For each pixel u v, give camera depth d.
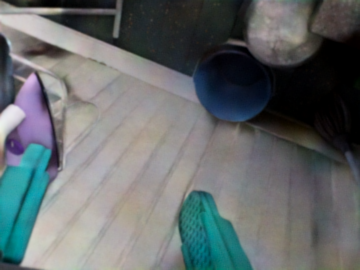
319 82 1.329
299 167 1.220
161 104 1.314
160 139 1.144
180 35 1.417
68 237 0.779
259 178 1.115
